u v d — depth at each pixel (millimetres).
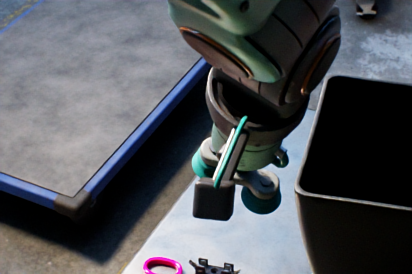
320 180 802
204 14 388
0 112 1982
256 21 382
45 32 2271
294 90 487
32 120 1953
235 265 850
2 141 1892
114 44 2211
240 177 643
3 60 2164
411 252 702
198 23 403
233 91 587
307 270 842
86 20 2316
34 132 1916
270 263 851
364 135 853
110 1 2399
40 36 2255
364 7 2634
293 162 977
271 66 409
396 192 869
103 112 1972
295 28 406
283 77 475
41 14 2351
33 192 1761
